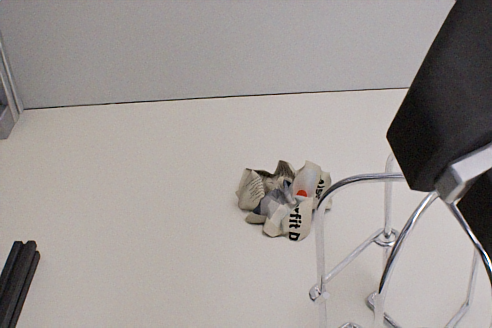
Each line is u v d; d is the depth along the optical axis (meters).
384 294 0.403
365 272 0.578
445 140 0.142
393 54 0.765
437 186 0.154
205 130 0.759
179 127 0.768
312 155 0.708
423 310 0.540
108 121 0.791
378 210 0.635
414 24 0.743
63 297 0.585
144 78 0.798
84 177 0.713
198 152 0.729
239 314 0.555
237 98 0.803
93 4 0.747
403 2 0.729
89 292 0.588
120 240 0.635
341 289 0.566
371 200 0.647
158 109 0.800
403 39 0.754
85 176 0.715
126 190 0.691
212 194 0.674
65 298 0.584
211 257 0.608
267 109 0.780
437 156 0.146
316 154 0.708
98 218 0.662
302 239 0.611
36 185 0.710
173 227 0.643
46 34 0.770
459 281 0.559
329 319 0.543
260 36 0.761
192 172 0.704
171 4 0.743
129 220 0.656
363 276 0.575
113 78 0.800
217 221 0.644
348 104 0.773
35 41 0.775
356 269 0.581
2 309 0.552
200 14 0.749
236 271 0.593
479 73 0.145
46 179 0.717
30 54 0.785
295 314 0.550
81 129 0.783
